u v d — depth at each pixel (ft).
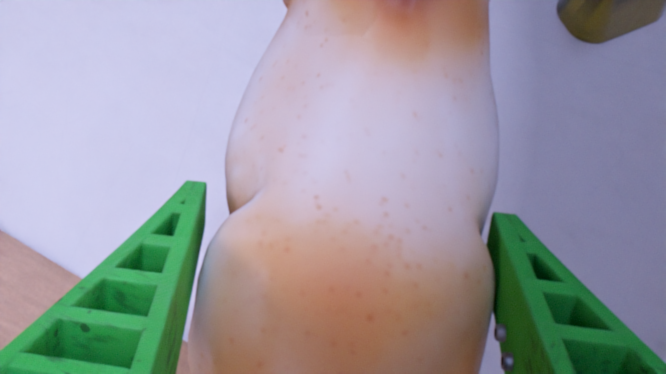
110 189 1.331
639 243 1.216
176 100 1.380
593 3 1.297
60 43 1.444
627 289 1.193
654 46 1.333
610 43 1.342
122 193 1.326
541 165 1.276
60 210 1.325
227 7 1.439
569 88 1.320
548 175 1.269
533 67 1.340
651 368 0.403
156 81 1.397
